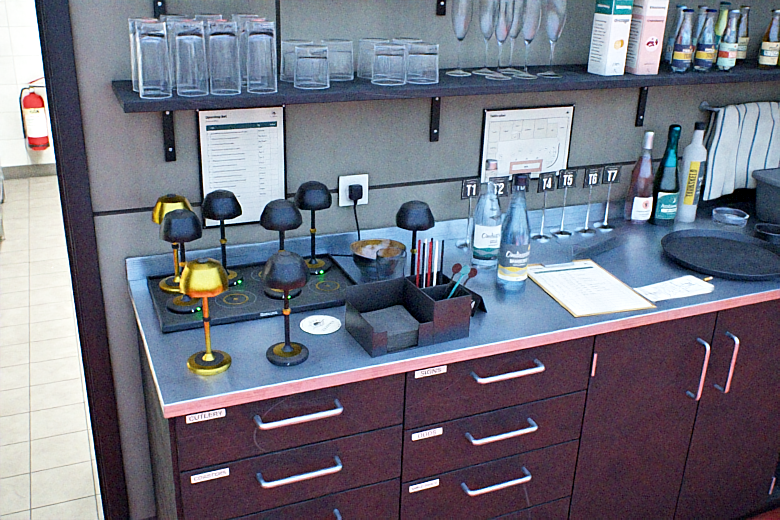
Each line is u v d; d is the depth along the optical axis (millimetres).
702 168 2464
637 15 2089
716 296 1993
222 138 1941
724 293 2012
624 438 2051
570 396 1911
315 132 2041
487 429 1840
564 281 2042
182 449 1530
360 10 1970
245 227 2059
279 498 1669
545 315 1861
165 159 1911
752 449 2304
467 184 2192
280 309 1807
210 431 1541
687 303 1949
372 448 1721
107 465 2137
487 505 1935
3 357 3395
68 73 1742
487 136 2245
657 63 2127
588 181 2344
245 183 2008
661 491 2200
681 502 2258
